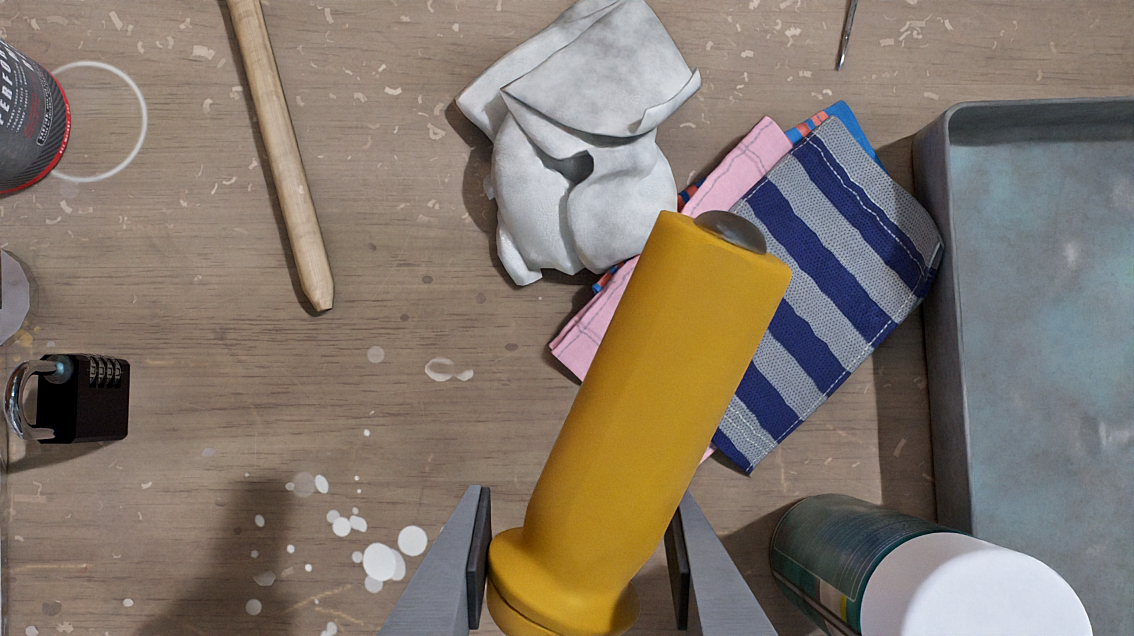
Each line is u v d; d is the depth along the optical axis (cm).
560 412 48.0
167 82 49.1
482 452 47.8
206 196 48.7
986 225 48.7
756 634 16.7
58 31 49.2
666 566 47.5
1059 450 47.8
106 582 47.1
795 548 42.6
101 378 45.1
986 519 47.5
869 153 48.5
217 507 47.4
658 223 18.3
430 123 49.1
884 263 47.2
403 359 48.1
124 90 49.0
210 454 47.6
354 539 47.4
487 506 21.0
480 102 47.5
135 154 48.8
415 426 47.9
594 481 18.8
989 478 47.7
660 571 47.5
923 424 48.2
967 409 43.8
